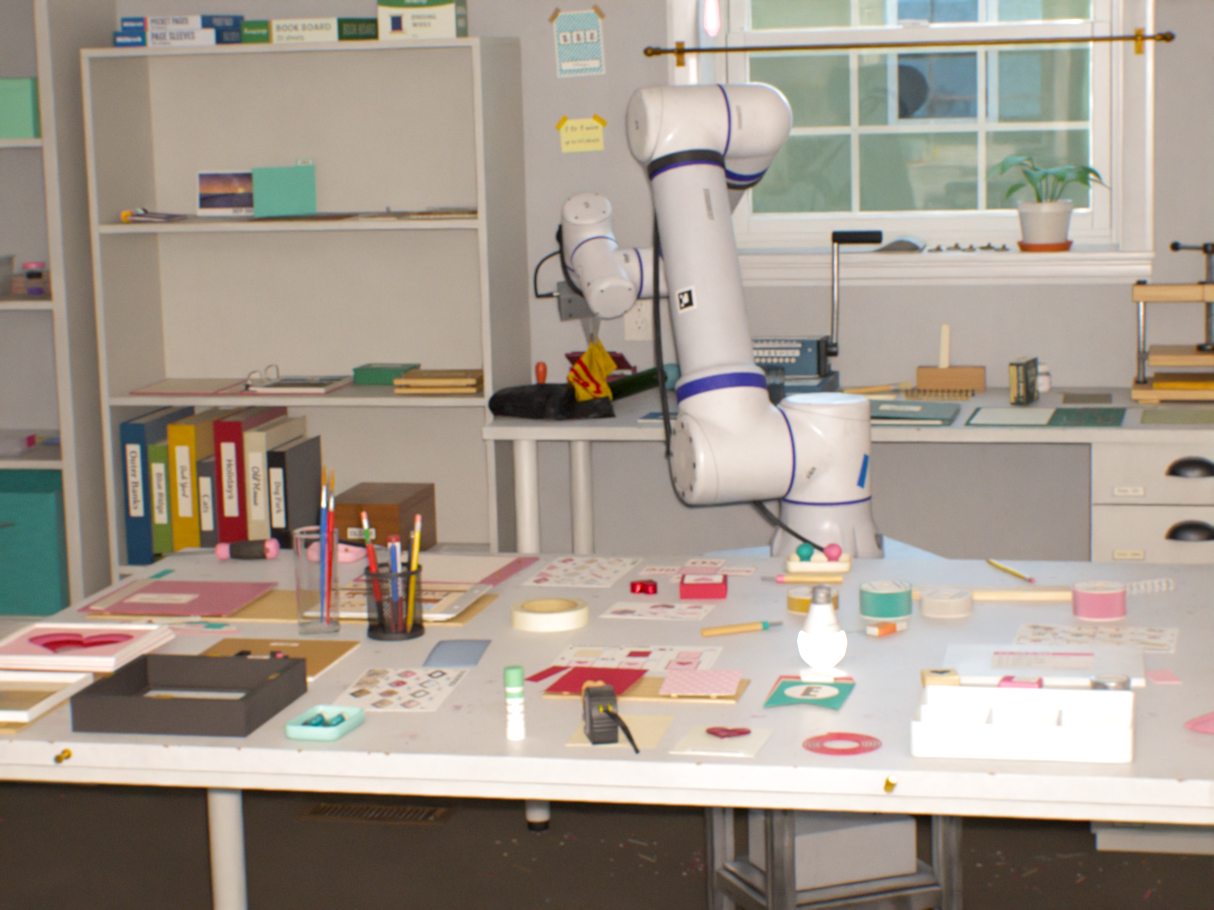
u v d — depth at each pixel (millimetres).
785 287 5691
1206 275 5337
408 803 5637
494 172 5527
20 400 6138
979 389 5553
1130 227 5495
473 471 5908
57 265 5664
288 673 3282
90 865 5268
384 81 5809
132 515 5771
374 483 5925
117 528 5771
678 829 5394
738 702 3237
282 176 5777
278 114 5876
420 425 5919
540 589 3947
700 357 4452
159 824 5536
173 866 5245
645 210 5733
